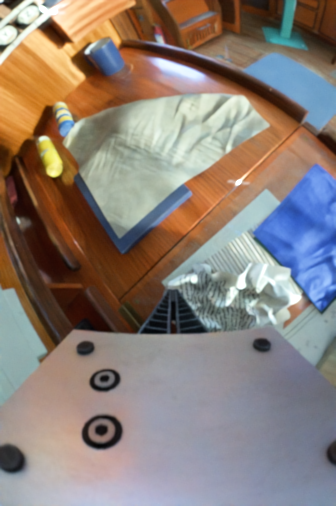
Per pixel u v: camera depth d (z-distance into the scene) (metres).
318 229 0.218
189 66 0.273
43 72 0.257
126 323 0.308
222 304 0.229
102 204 0.299
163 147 0.275
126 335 0.059
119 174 0.291
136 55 0.310
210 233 0.269
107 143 0.297
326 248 0.215
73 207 0.342
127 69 0.315
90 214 0.328
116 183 0.292
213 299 0.236
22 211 0.400
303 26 0.650
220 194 0.265
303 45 0.775
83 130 0.336
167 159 0.270
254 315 0.227
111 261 0.315
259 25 0.880
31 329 0.097
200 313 0.259
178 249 0.282
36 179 0.385
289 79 0.886
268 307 0.229
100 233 0.322
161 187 0.270
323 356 0.212
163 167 0.269
